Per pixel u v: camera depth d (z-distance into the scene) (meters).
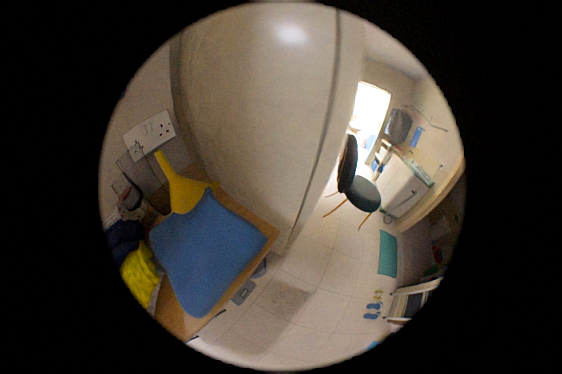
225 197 0.174
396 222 0.897
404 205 0.730
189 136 0.250
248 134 0.112
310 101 0.058
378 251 0.691
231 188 0.277
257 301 0.455
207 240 0.095
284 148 0.099
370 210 0.640
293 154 0.098
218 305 0.050
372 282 0.459
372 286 0.426
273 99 0.070
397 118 0.858
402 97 0.594
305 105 0.062
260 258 0.107
